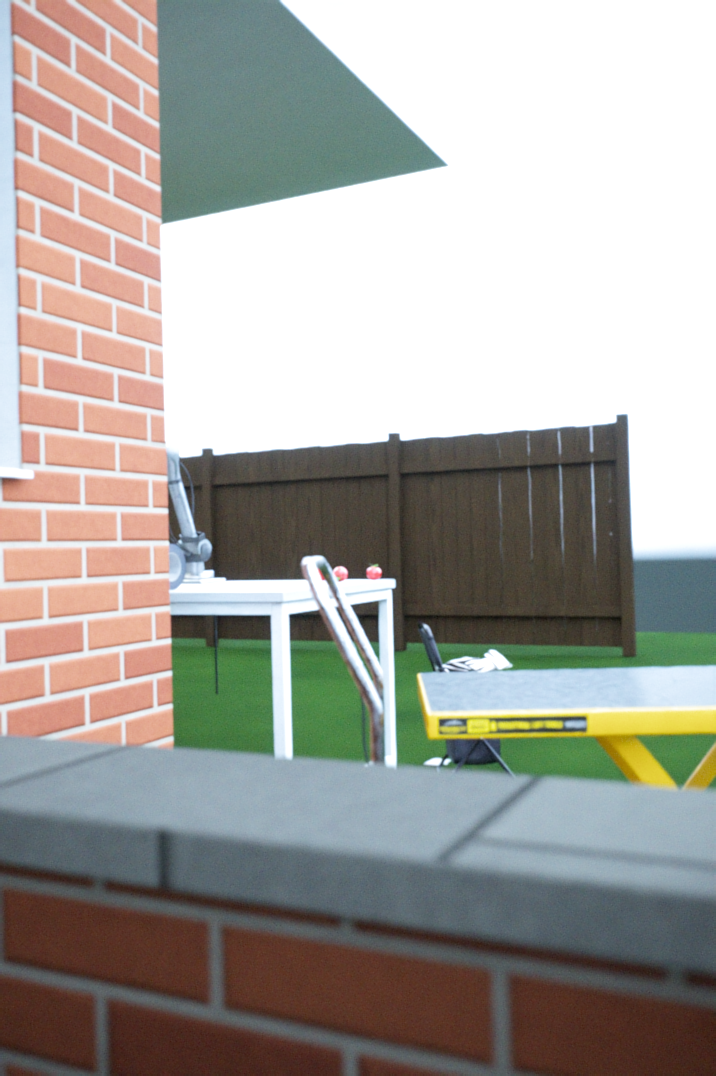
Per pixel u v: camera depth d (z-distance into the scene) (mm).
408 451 8327
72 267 2009
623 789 820
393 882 663
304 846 694
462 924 641
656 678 1741
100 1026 796
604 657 7452
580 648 8126
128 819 767
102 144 2106
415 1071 676
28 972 830
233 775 909
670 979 603
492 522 8002
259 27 3007
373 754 1475
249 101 3501
